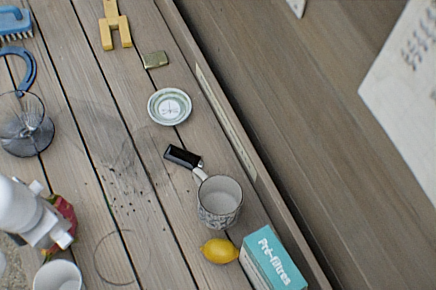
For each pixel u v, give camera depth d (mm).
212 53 1116
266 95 901
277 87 838
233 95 1091
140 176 1055
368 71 569
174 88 1128
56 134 1092
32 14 1238
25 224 752
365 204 697
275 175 1029
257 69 894
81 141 1086
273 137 949
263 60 851
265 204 1028
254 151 1007
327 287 892
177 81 1165
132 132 1101
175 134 1103
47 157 1066
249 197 1043
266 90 891
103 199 1029
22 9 1186
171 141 1095
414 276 645
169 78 1167
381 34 520
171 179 1055
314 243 963
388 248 682
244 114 1069
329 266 933
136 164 1067
